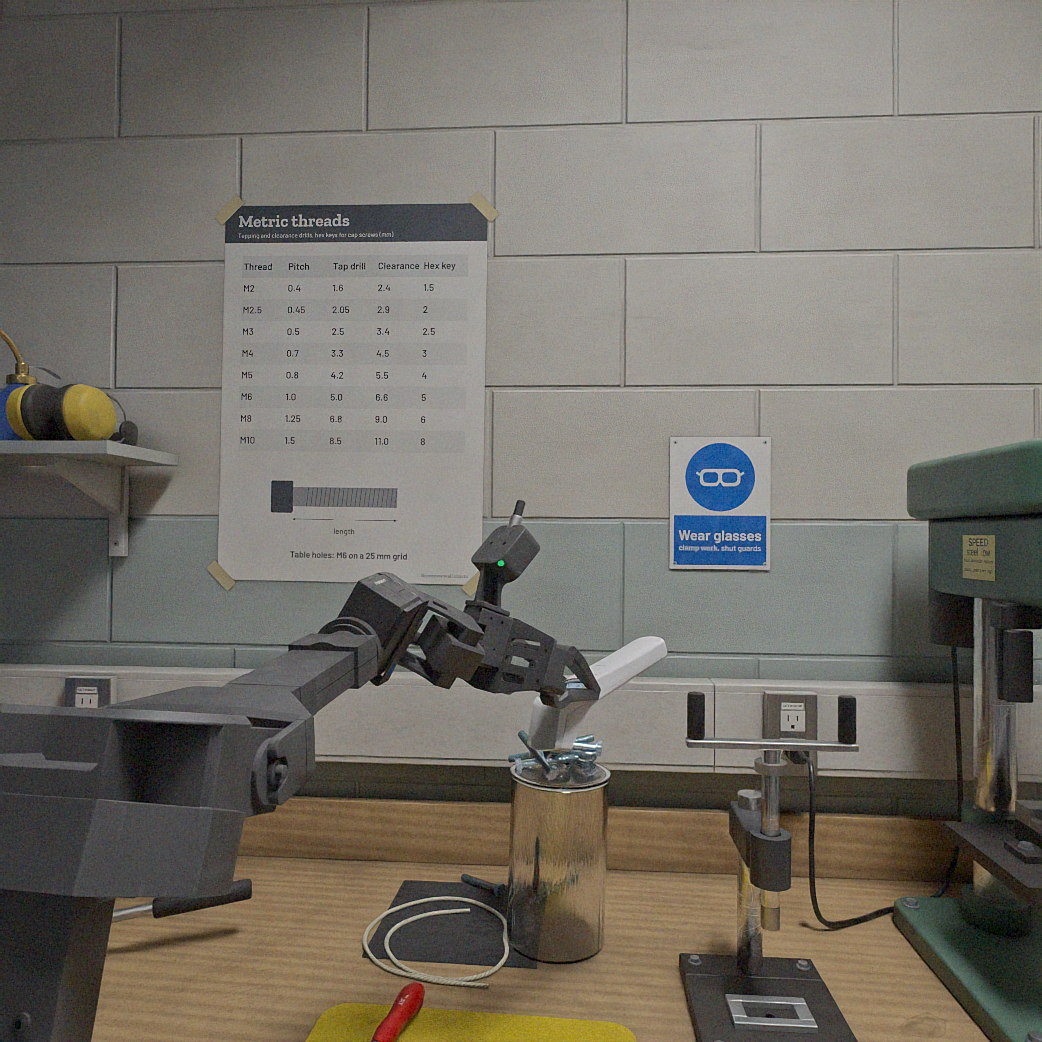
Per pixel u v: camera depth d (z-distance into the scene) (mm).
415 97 1221
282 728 341
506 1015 800
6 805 251
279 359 1227
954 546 937
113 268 1250
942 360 1159
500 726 1146
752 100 1185
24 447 1039
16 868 241
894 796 1154
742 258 1182
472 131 1213
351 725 1161
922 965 907
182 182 1244
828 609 1165
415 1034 769
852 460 1166
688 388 1184
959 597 993
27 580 1252
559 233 1202
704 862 1148
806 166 1178
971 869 1122
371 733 1159
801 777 1164
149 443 1241
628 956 921
